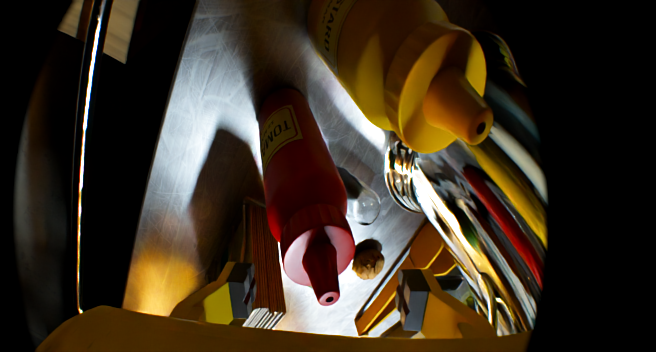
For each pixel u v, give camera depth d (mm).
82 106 254
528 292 134
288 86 233
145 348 71
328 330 533
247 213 301
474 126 76
